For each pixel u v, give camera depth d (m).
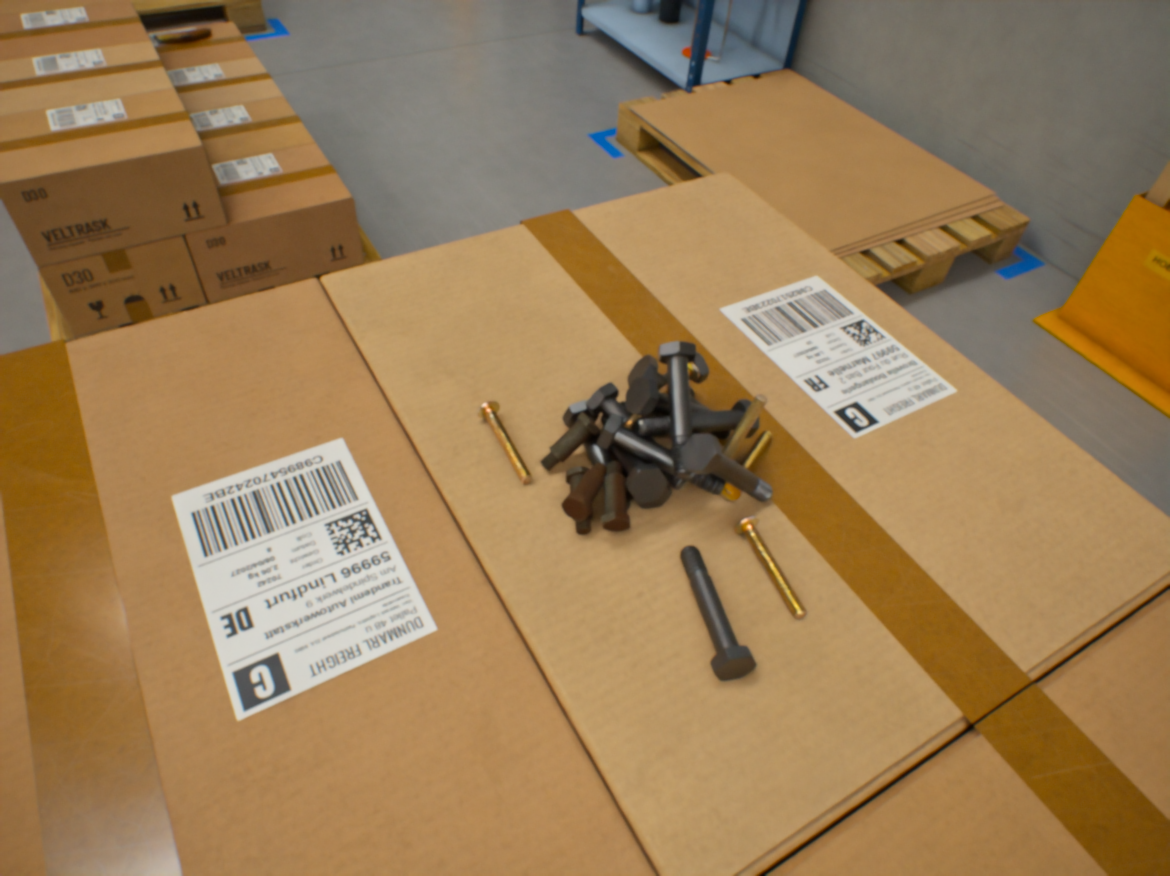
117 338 0.545
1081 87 2.315
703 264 0.650
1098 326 2.267
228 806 0.347
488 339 0.569
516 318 0.587
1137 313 2.160
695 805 0.361
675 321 0.597
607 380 0.548
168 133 1.714
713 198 0.722
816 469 0.504
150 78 1.884
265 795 0.351
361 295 0.594
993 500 0.497
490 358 0.556
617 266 0.640
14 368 0.519
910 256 2.292
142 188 1.688
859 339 0.596
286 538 0.443
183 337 0.550
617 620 0.422
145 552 0.432
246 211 1.880
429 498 0.469
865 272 2.222
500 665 0.401
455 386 0.535
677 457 0.446
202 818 0.343
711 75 3.116
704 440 0.432
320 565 0.432
